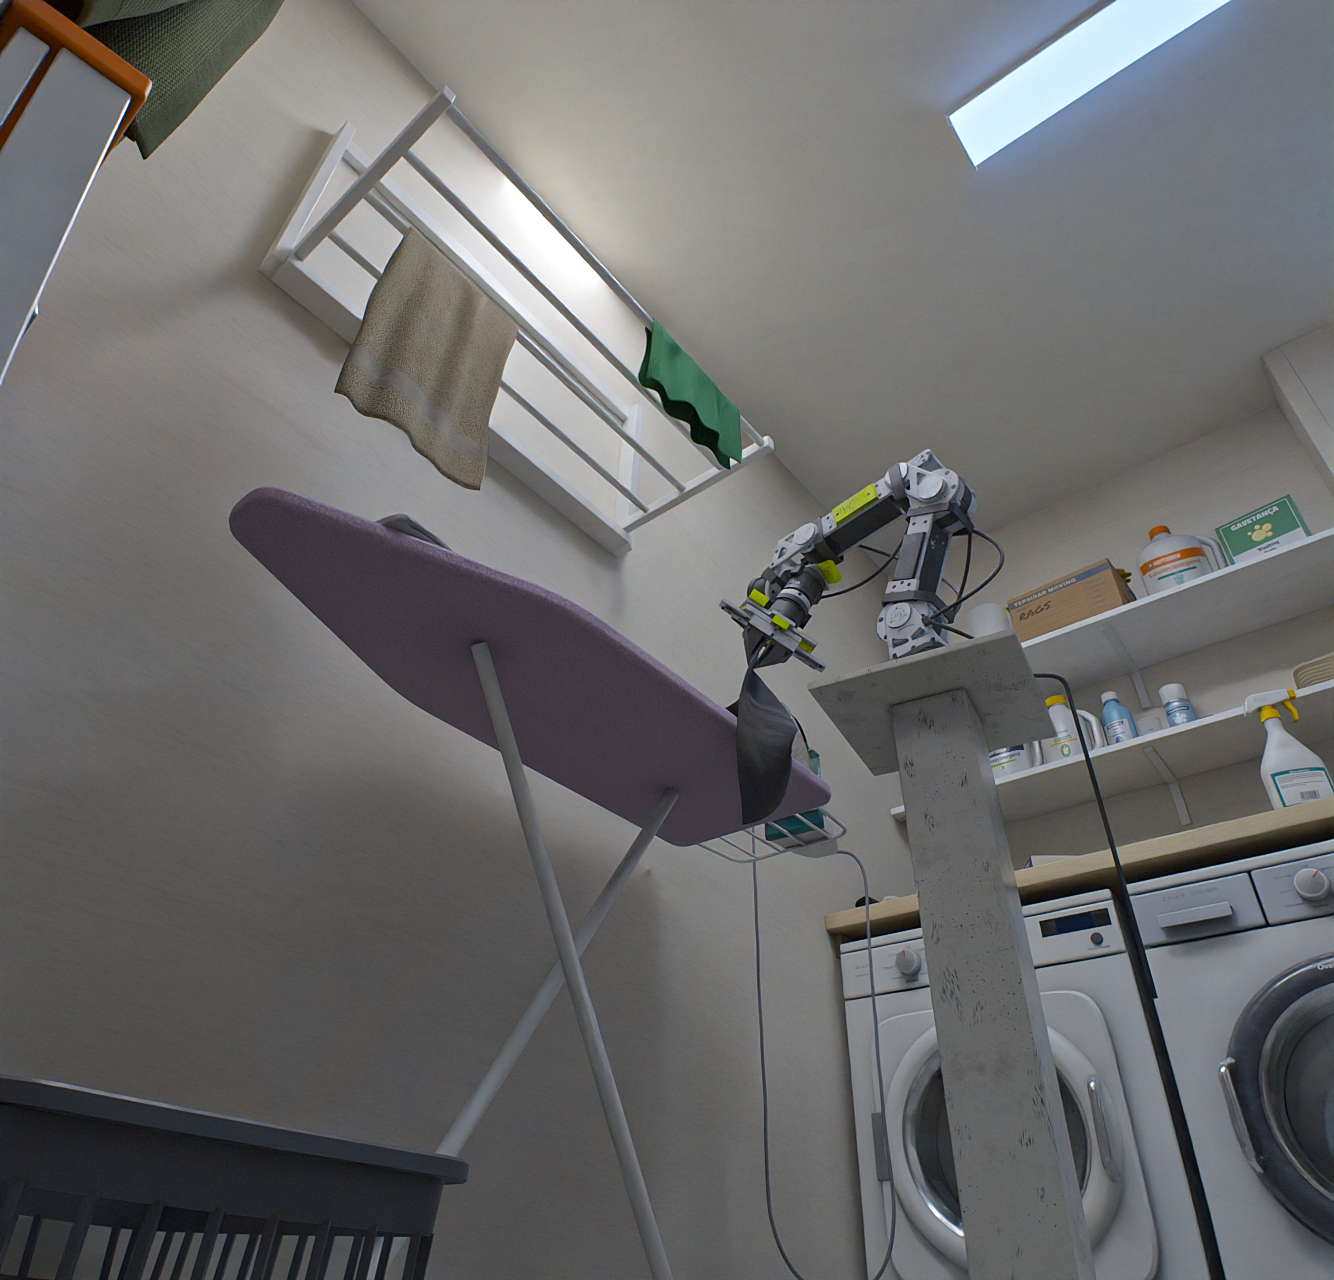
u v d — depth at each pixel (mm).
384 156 1300
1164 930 1616
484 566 1062
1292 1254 1288
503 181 2171
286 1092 997
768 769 1290
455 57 2022
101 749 978
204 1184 479
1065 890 1817
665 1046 1504
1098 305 2465
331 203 1630
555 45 1996
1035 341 2563
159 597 1095
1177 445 2847
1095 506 2949
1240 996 1496
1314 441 2340
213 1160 486
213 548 1179
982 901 1011
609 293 2405
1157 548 2505
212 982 979
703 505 2379
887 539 3239
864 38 1964
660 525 2155
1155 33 1876
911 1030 1804
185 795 1032
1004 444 2869
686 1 1919
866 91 2052
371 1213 547
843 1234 1693
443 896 1263
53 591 998
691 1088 1515
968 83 2029
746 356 2637
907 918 1975
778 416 2810
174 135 1388
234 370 1315
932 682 1165
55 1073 835
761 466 2805
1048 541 3002
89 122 704
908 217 2286
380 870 1198
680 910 1670
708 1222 1430
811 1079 1799
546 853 1094
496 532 1655
